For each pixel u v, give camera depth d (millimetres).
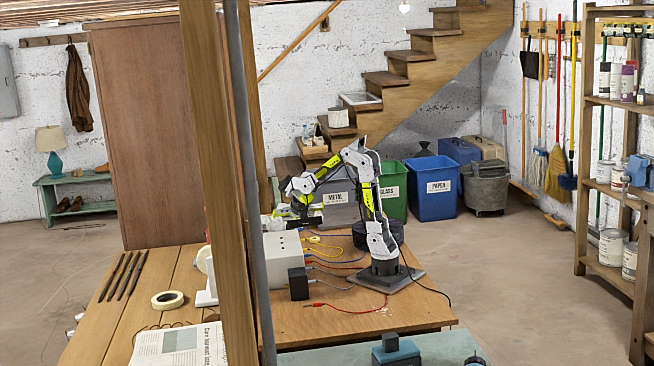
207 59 716
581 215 3773
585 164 3684
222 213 768
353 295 1963
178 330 1828
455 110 6249
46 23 4115
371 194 1979
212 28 707
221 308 801
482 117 6262
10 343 3584
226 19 743
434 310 1824
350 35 5920
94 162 5924
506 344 3187
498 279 3941
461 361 1551
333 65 5973
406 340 1561
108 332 2007
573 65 4133
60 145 5566
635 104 3189
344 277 2101
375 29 5936
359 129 5286
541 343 3167
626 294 3335
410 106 5290
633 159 2599
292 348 1765
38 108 5721
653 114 2936
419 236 4788
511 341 3211
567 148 4573
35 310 4001
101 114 2607
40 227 5745
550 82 4719
